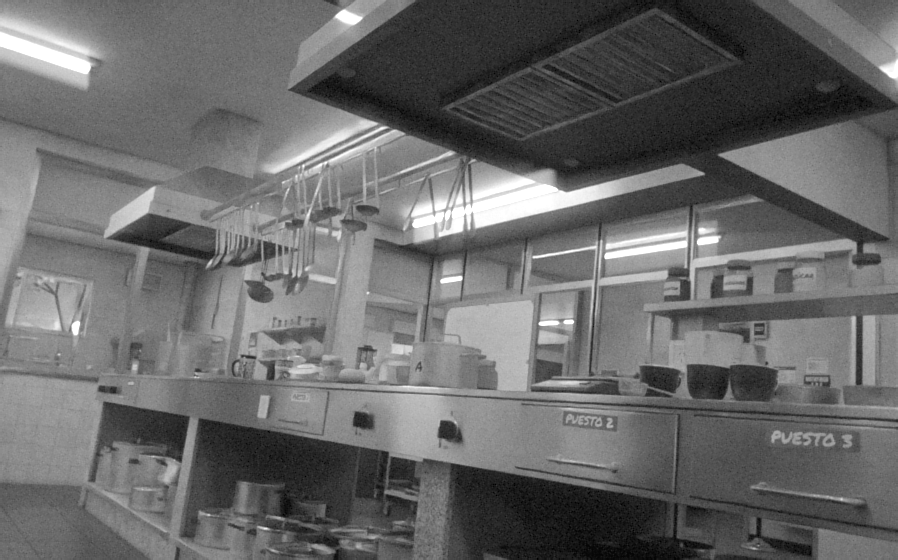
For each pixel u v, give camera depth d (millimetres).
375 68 2616
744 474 1233
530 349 6063
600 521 2210
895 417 1069
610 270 8972
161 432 5313
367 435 2213
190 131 5850
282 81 4768
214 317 10919
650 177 5500
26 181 6078
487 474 1982
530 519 2054
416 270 8413
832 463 1124
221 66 4650
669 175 5360
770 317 1835
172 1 3946
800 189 3992
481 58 2462
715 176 3856
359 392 2302
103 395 5014
